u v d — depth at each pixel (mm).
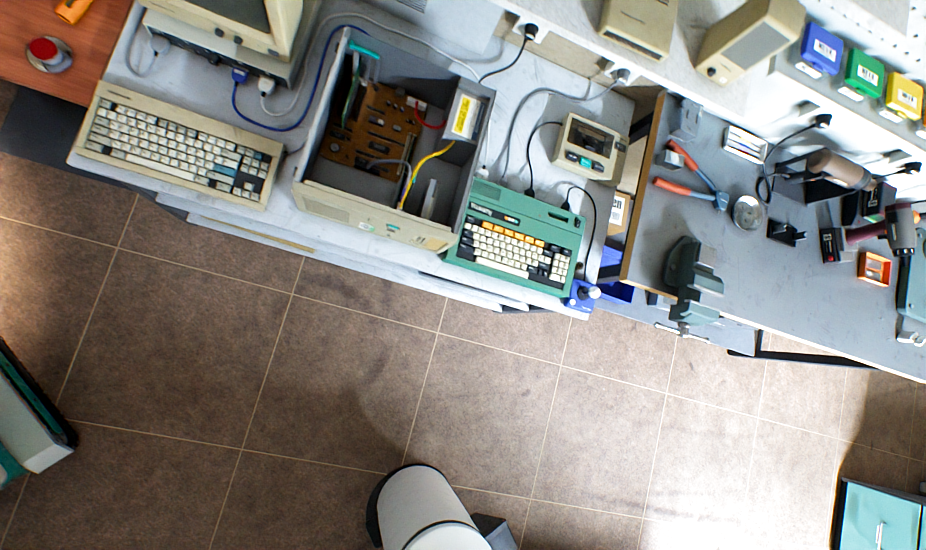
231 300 1726
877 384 2734
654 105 1456
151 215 1667
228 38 1010
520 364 2057
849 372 2672
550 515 2047
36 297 1548
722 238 1366
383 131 1192
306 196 967
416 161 1221
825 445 2573
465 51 1289
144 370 1626
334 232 1146
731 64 887
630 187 2078
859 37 1006
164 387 1640
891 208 1300
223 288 1721
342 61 1090
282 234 1397
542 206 1262
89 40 1048
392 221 1000
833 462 2582
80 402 1563
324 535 1763
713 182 1371
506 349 2042
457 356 1973
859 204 1491
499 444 2000
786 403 2510
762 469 2426
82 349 1576
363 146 1173
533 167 1327
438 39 1268
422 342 1932
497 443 1998
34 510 1505
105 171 1009
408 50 1239
